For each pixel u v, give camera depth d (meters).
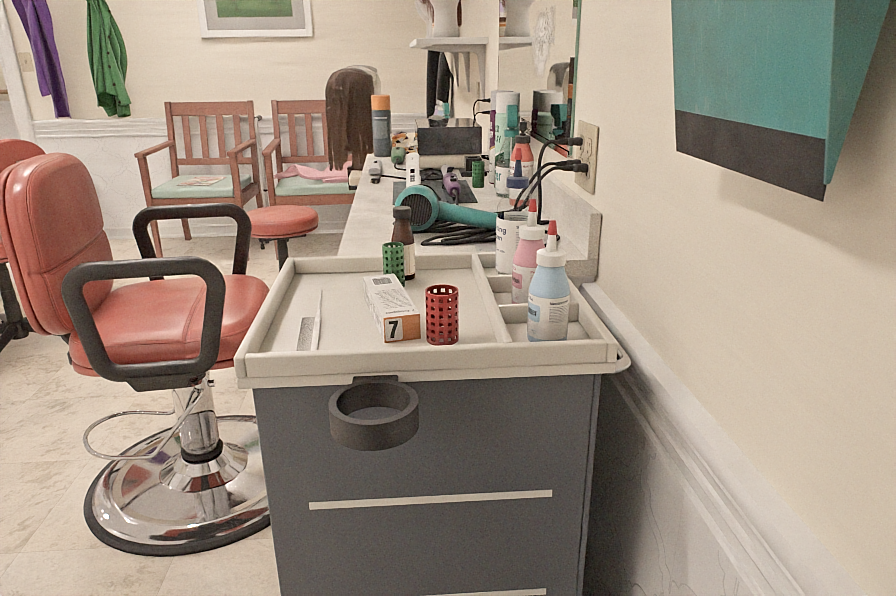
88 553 1.636
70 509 1.796
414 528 0.799
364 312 0.868
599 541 1.121
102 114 4.176
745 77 0.496
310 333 0.798
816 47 0.405
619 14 0.934
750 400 0.613
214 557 1.617
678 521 0.783
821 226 0.500
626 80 0.915
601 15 1.016
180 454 1.878
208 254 4.094
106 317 1.606
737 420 0.639
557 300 0.733
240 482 1.839
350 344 0.773
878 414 0.446
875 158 0.440
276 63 4.134
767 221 0.573
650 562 0.881
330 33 4.090
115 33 3.980
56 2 3.924
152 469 1.902
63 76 4.078
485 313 0.859
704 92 0.568
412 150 2.883
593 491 1.147
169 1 3.963
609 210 1.011
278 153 4.188
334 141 2.439
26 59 4.023
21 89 4.068
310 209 2.932
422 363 0.702
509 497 0.789
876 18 0.386
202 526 1.684
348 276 1.010
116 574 1.568
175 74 4.117
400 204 1.183
